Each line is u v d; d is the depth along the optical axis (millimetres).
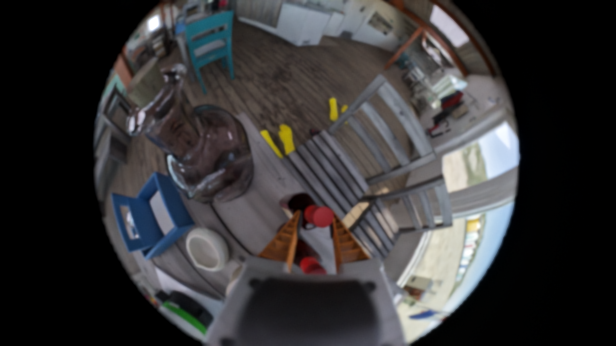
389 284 242
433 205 716
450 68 1973
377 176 630
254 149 283
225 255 150
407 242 679
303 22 1281
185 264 127
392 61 2519
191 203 196
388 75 2737
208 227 194
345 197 644
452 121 1064
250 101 1168
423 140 359
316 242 254
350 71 1953
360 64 2279
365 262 53
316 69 1652
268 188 266
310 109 1338
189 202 195
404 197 557
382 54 3932
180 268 112
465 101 749
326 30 2365
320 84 1539
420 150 386
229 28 559
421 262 1142
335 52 2138
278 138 1130
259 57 1444
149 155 618
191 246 134
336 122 656
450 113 1153
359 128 577
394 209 1198
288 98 1307
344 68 1928
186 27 238
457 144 832
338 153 706
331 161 678
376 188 1272
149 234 70
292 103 1298
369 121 1581
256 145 287
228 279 159
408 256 549
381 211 674
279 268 53
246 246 209
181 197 190
